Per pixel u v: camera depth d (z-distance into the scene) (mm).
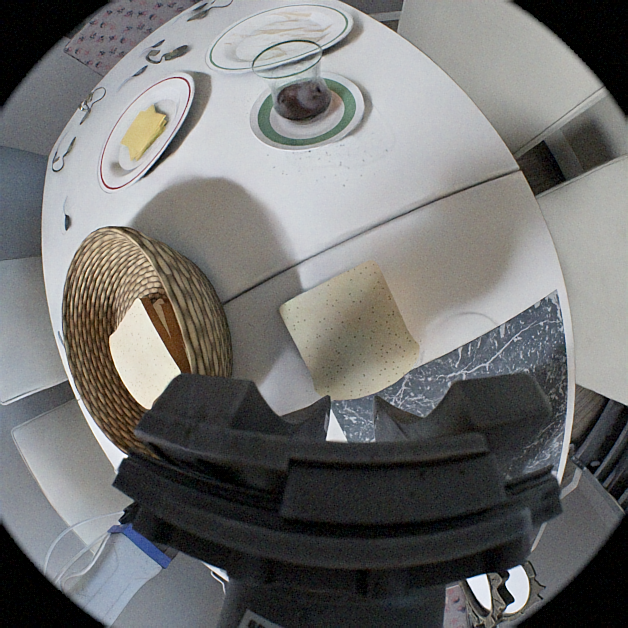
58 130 428
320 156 188
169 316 209
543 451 172
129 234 140
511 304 171
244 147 200
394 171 178
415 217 181
